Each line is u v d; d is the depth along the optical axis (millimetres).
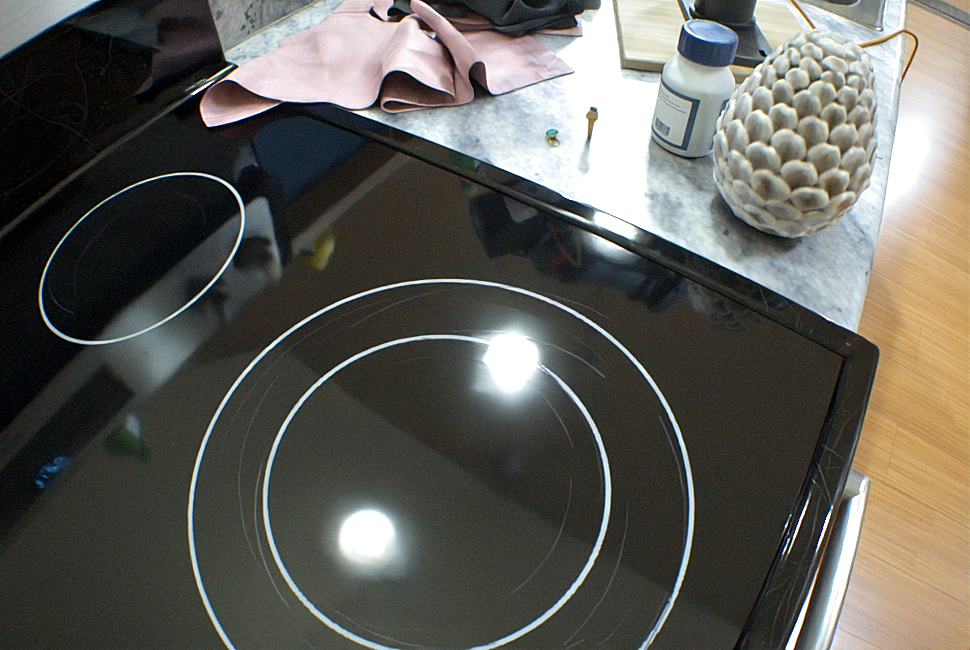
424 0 516
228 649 200
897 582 1027
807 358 285
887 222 1709
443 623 211
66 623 198
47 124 340
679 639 205
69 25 316
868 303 1493
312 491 243
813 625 272
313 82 434
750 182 305
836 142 269
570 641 206
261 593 215
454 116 422
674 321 299
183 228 344
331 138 397
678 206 362
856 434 254
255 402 269
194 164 385
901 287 1534
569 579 221
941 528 1091
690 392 273
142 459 248
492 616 212
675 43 485
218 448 254
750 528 232
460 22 504
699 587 218
